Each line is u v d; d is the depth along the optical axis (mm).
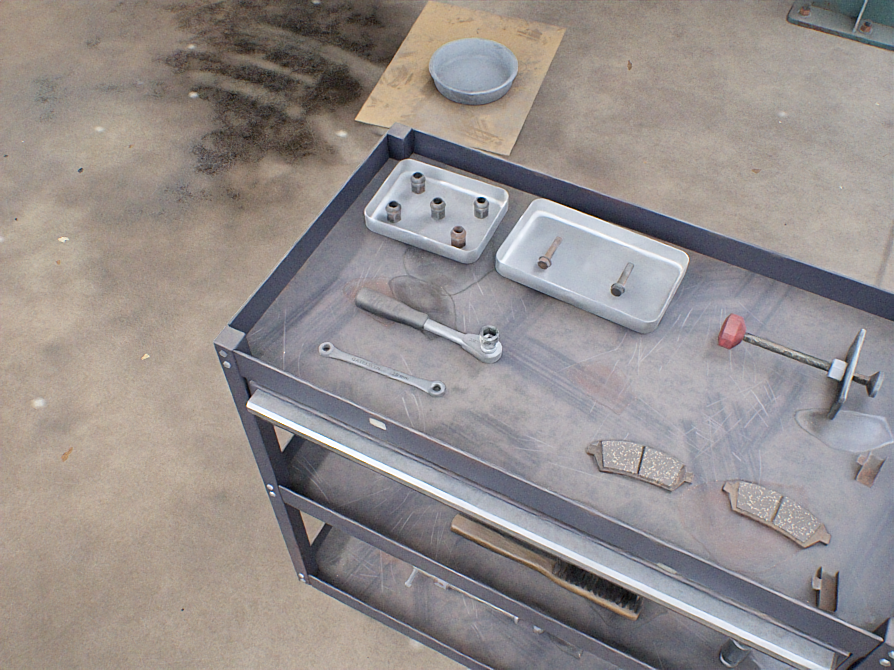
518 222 1190
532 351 1107
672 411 1056
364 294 1133
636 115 2609
